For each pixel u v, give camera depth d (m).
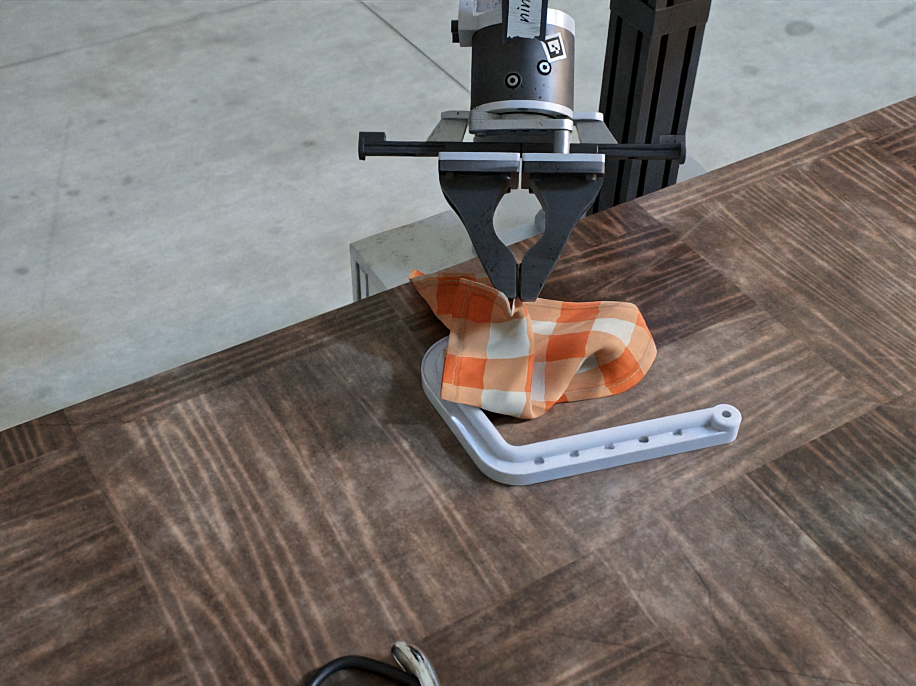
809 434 0.588
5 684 0.476
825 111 2.347
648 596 0.513
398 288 0.670
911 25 2.629
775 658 0.491
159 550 0.528
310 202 2.086
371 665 0.480
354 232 2.022
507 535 0.537
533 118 0.584
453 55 2.499
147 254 1.966
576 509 0.549
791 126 2.302
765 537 0.538
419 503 0.550
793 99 2.380
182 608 0.505
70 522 0.539
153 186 2.116
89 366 1.759
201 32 2.557
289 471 0.564
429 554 0.528
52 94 2.350
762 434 0.587
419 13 2.642
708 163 2.200
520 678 0.481
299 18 2.615
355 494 0.554
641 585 0.517
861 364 0.627
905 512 0.551
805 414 0.598
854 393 0.611
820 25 2.624
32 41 2.513
